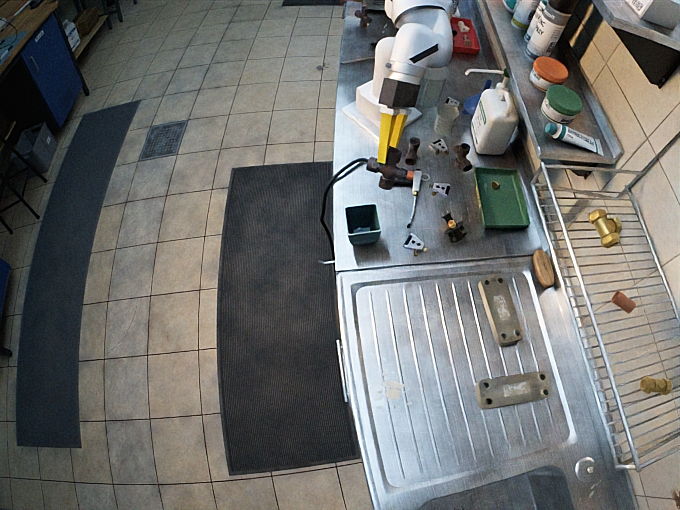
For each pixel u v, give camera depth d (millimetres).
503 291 1028
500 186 1197
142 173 1381
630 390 874
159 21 1683
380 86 994
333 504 1309
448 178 1135
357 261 918
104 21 1387
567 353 1059
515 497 1068
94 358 983
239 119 1771
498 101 1098
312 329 1566
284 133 1870
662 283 726
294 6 2296
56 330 873
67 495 636
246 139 1750
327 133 1990
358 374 814
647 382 590
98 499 747
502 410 927
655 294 707
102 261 1137
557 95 763
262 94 1896
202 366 1275
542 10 814
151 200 1375
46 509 515
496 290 1021
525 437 920
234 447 1215
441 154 1161
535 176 675
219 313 1392
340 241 919
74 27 952
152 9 1674
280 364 1443
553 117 781
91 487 747
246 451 1233
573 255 594
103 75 1333
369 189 1011
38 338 783
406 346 895
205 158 1599
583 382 1030
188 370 1235
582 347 596
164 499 956
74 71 988
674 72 644
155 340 1195
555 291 1121
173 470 1035
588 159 799
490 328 1004
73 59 931
